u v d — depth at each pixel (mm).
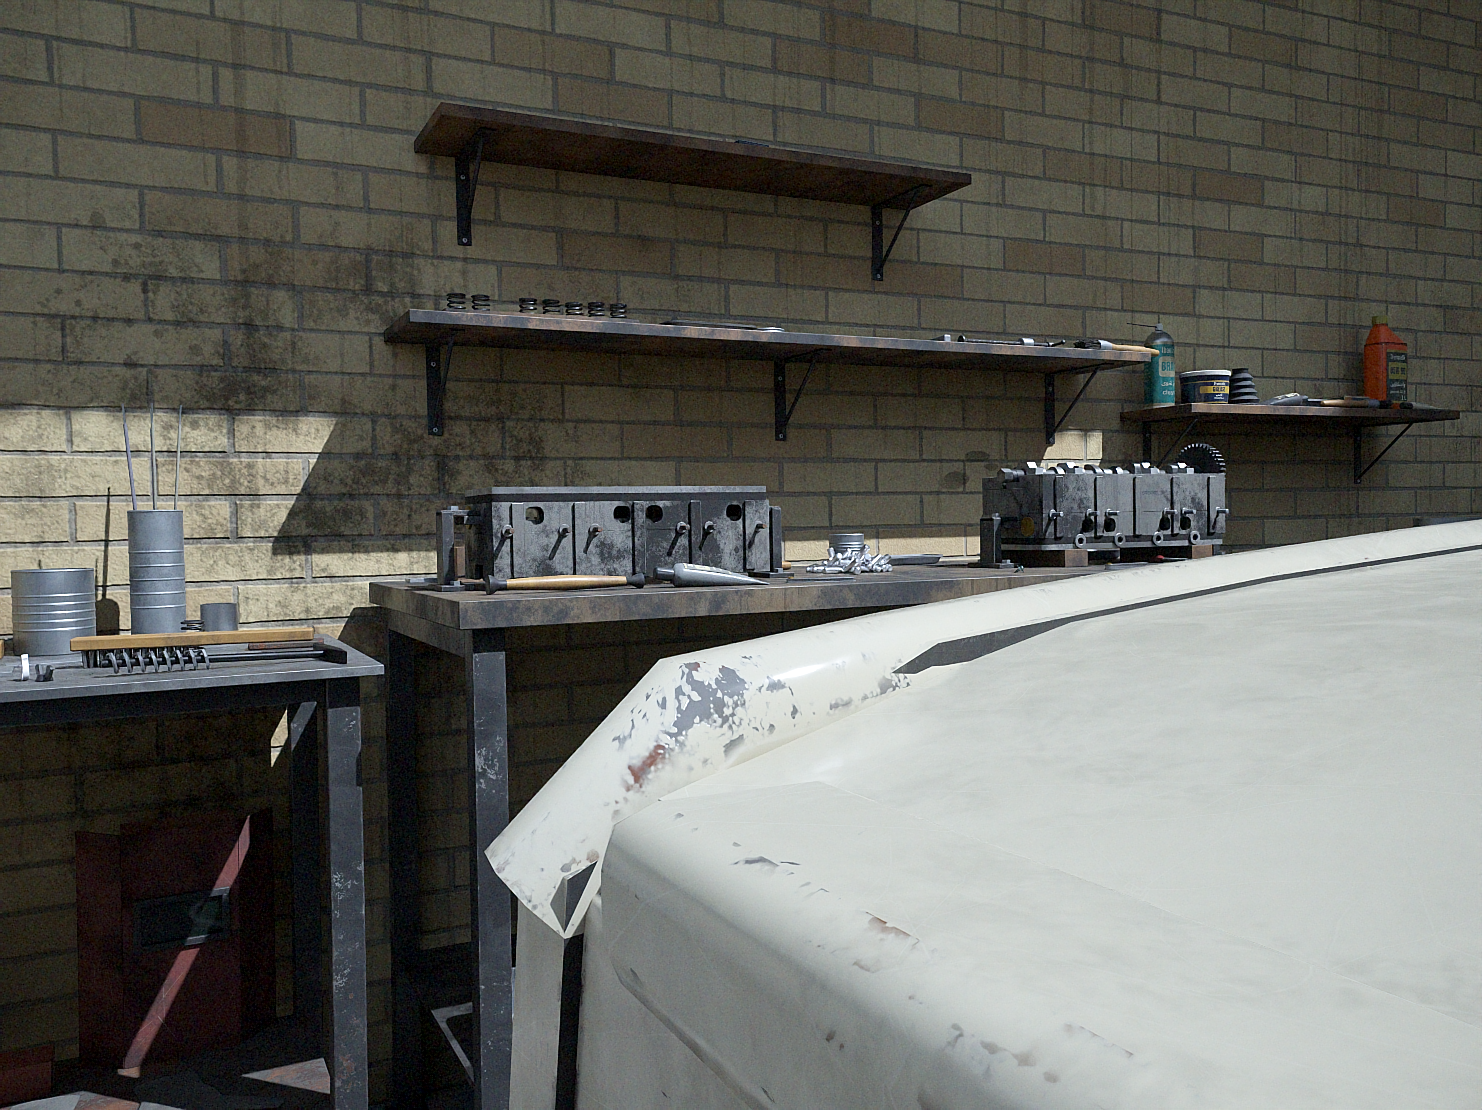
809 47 2390
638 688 235
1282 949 117
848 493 2446
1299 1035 85
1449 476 3258
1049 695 231
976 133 2569
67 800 1852
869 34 2450
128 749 1886
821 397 2415
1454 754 158
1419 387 3200
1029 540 2081
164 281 1897
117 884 1734
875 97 2458
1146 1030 86
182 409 1910
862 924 110
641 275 2243
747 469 2345
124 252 1873
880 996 100
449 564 1672
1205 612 292
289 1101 1626
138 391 1884
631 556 1723
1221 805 157
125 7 1871
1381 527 3146
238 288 1943
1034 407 2650
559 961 223
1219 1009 89
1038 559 2122
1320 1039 84
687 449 2289
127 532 1880
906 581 1713
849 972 104
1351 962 112
